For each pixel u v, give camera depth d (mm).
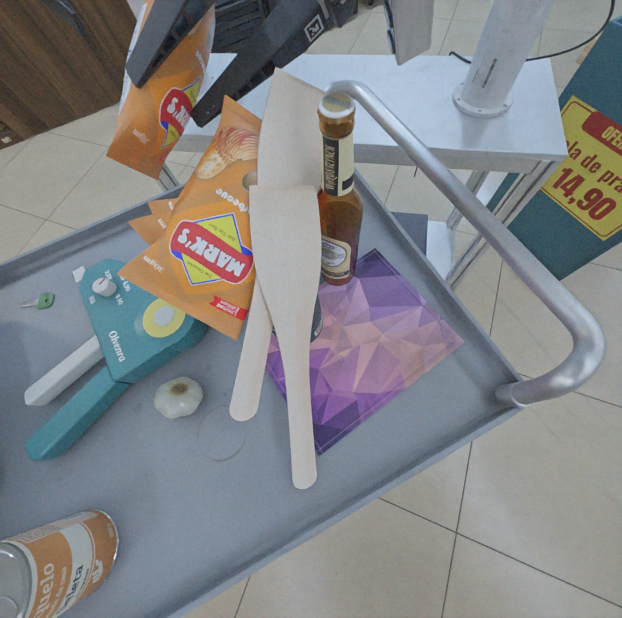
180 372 361
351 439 317
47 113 1876
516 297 1245
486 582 903
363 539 969
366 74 708
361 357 348
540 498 972
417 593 906
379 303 372
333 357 351
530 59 613
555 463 1006
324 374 344
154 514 305
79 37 1671
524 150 575
